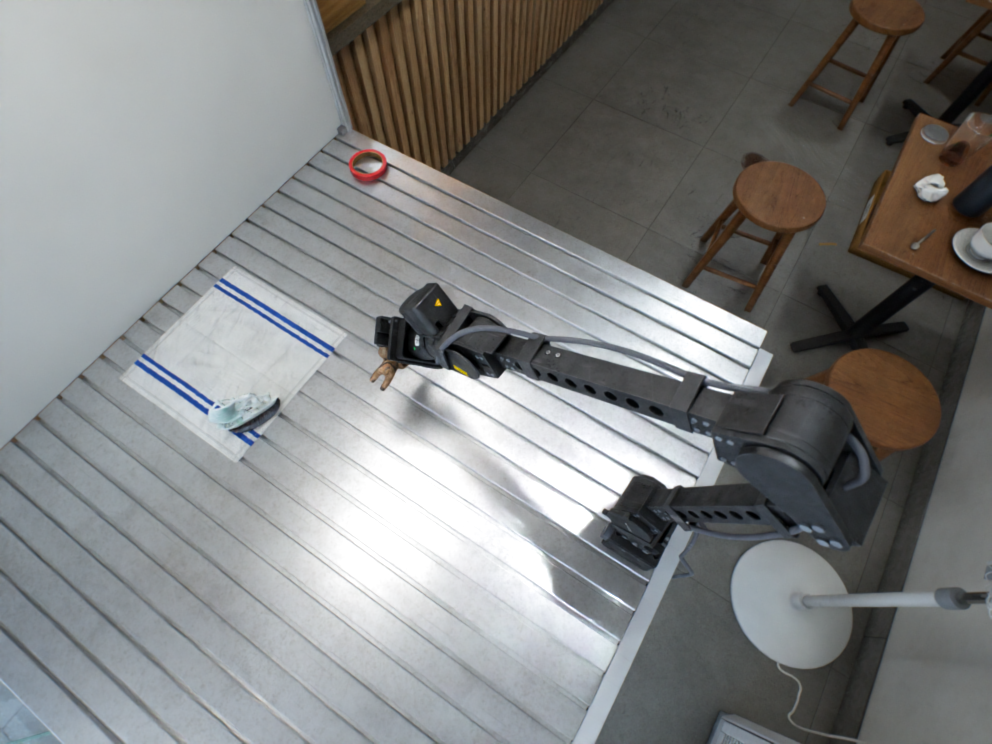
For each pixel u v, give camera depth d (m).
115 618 0.859
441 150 2.125
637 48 2.709
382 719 0.799
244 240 1.196
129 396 1.030
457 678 0.822
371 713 0.802
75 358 1.025
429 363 0.834
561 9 2.390
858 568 1.616
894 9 2.115
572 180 2.311
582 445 0.986
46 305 0.925
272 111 1.134
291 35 1.079
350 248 1.186
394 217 1.224
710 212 2.231
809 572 1.582
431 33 1.692
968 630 1.217
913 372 1.409
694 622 1.553
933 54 2.691
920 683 1.258
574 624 0.855
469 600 0.871
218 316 1.108
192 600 0.871
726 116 2.487
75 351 1.017
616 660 0.835
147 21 0.836
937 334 1.973
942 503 1.544
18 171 0.788
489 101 2.241
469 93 2.092
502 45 2.097
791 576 1.572
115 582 0.883
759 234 2.180
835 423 0.398
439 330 0.707
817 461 0.385
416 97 1.799
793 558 1.604
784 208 1.658
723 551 1.639
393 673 0.825
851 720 1.389
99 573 0.889
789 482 0.401
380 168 1.273
